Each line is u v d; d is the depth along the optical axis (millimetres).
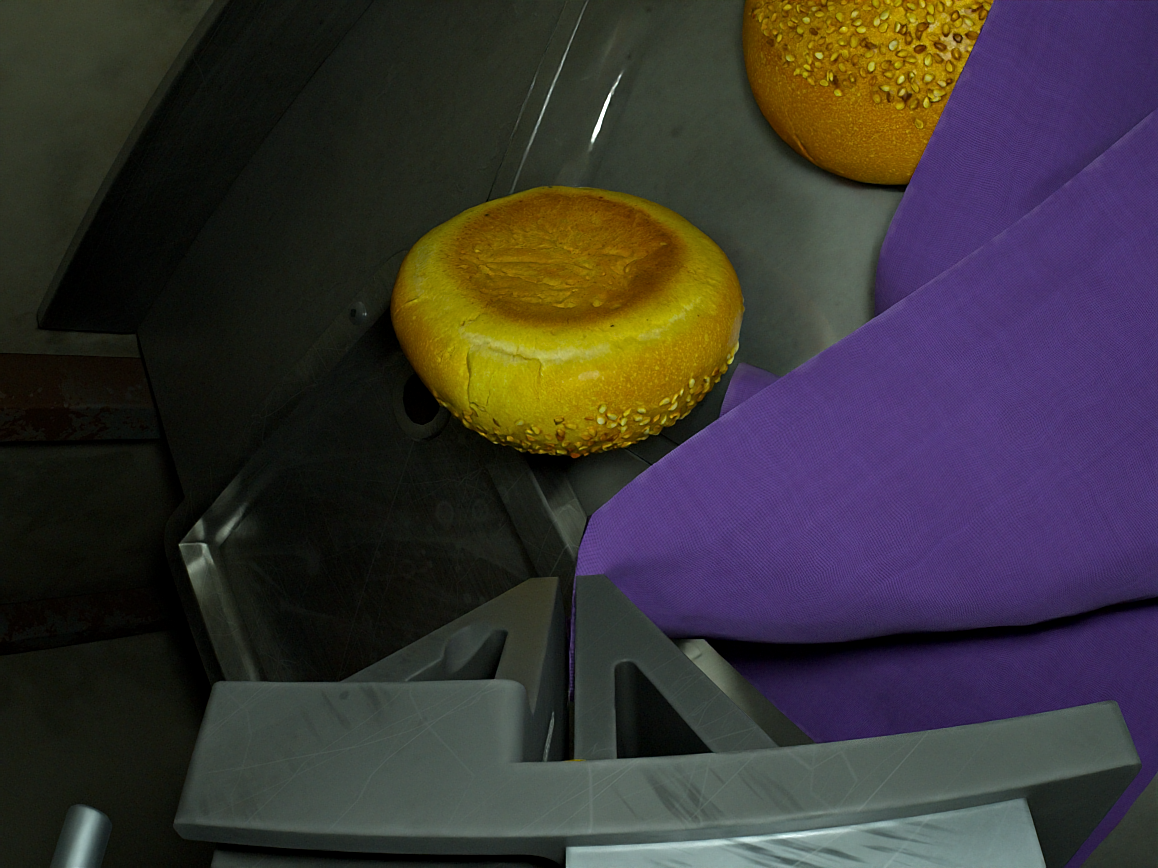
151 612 640
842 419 132
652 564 129
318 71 291
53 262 320
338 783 72
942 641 164
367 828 68
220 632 308
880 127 148
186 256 342
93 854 72
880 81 143
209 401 330
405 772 72
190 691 683
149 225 314
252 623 310
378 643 269
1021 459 128
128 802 585
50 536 517
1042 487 126
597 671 111
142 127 272
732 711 104
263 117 297
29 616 556
